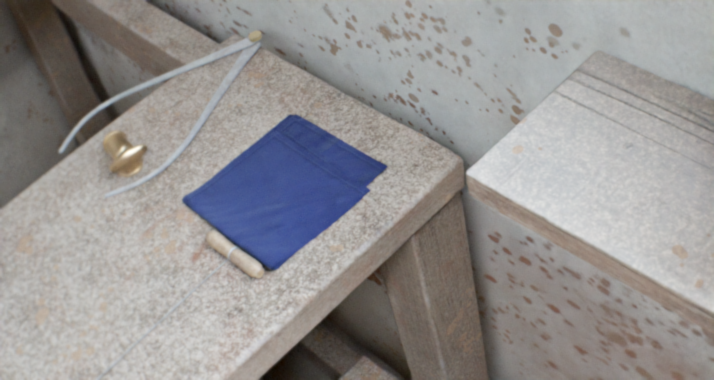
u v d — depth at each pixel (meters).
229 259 0.679
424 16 0.702
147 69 1.074
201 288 0.666
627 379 0.863
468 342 0.948
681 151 0.503
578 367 0.925
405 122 0.844
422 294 0.823
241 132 0.795
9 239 0.725
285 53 0.936
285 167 0.748
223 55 0.880
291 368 1.448
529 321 0.936
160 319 0.647
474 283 0.972
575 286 0.815
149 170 0.772
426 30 0.716
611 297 0.781
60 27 1.477
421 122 0.821
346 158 0.752
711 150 0.501
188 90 0.851
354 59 0.835
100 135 0.817
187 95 0.845
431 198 0.730
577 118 0.532
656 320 0.752
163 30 1.007
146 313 0.652
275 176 0.742
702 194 0.478
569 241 0.476
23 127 1.612
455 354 0.935
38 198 0.761
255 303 0.651
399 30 0.745
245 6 0.934
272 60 0.870
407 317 0.897
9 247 0.718
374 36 0.781
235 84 0.849
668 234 0.460
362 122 0.787
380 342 1.378
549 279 0.842
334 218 0.702
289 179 0.737
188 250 0.696
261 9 0.910
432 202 0.734
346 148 0.761
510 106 0.702
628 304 0.768
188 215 0.725
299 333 0.660
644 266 0.447
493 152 0.519
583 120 0.531
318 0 0.811
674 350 0.763
